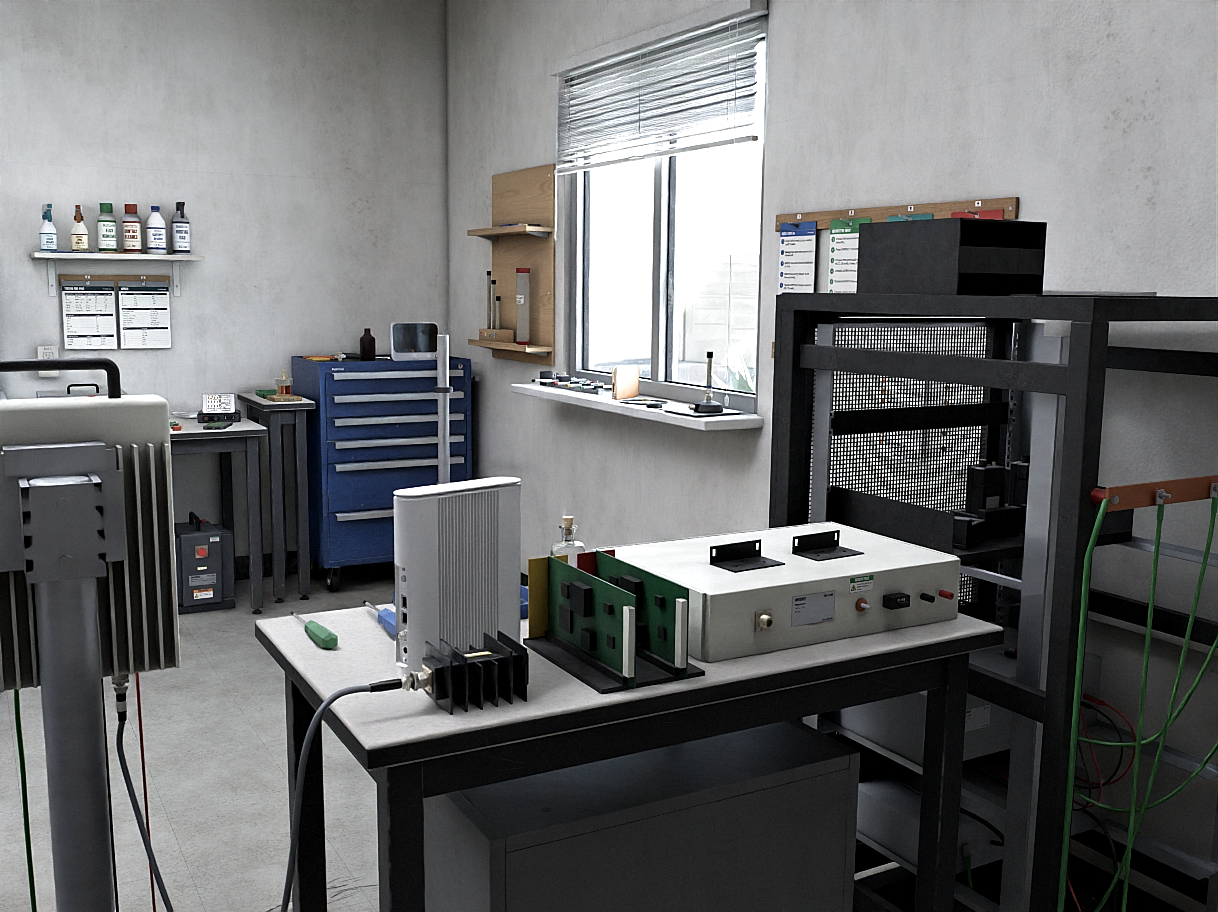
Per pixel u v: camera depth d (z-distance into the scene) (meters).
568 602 1.447
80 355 4.532
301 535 4.602
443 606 1.362
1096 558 2.303
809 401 2.109
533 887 1.378
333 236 4.957
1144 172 2.157
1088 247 2.275
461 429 4.867
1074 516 1.528
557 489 4.392
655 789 1.485
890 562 1.588
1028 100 2.379
